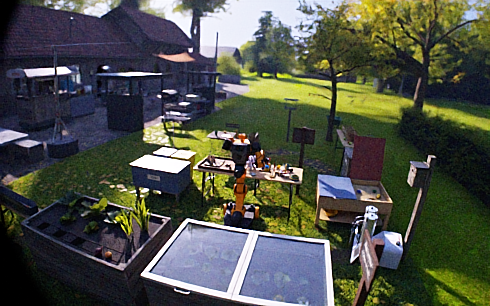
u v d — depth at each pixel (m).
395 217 4.281
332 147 8.318
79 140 6.554
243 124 10.384
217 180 5.158
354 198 3.738
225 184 5.081
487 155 4.935
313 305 1.907
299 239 2.476
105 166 5.159
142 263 2.078
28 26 9.331
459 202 4.855
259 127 10.164
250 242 2.365
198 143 7.509
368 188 4.371
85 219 2.370
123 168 5.154
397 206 4.625
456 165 6.188
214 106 13.569
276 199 4.652
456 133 6.139
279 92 25.658
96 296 1.965
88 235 2.139
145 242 2.183
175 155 4.740
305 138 4.682
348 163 5.052
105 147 6.278
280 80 47.300
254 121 11.136
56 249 1.880
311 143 4.684
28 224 1.978
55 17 11.706
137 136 7.488
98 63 13.791
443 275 2.806
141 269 2.057
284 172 4.087
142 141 7.092
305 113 14.546
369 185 4.477
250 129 9.697
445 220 4.138
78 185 4.111
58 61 10.707
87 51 12.574
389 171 6.447
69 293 1.953
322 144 8.573
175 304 1.791
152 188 4.120
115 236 2.228
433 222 4.092
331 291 1.823
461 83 45.760
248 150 3.466
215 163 4.153
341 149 8.090
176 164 4.287
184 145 7.153
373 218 2.996
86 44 12.827
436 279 2.740
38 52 9.143
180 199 4.282
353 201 3.754
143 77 7.742
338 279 2.813
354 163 4.512
